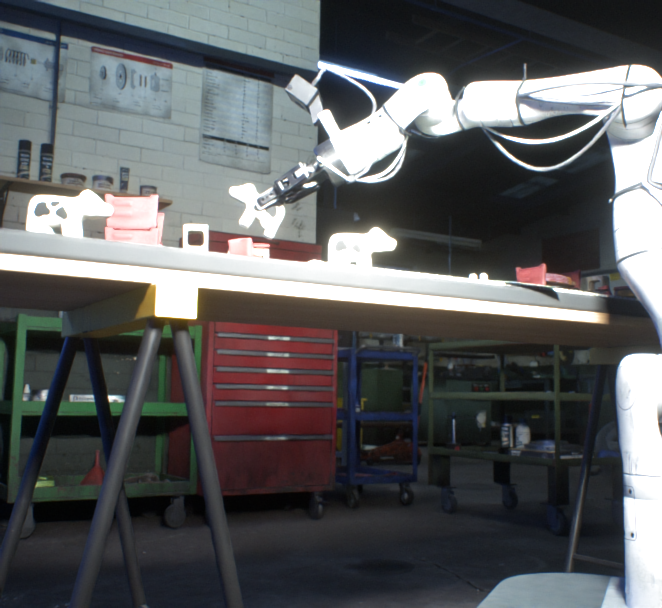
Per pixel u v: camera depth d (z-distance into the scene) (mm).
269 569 2794
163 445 4028
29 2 3872
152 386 4076
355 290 1099
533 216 12481
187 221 4247
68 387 3864
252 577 2666
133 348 4042
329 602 2355
